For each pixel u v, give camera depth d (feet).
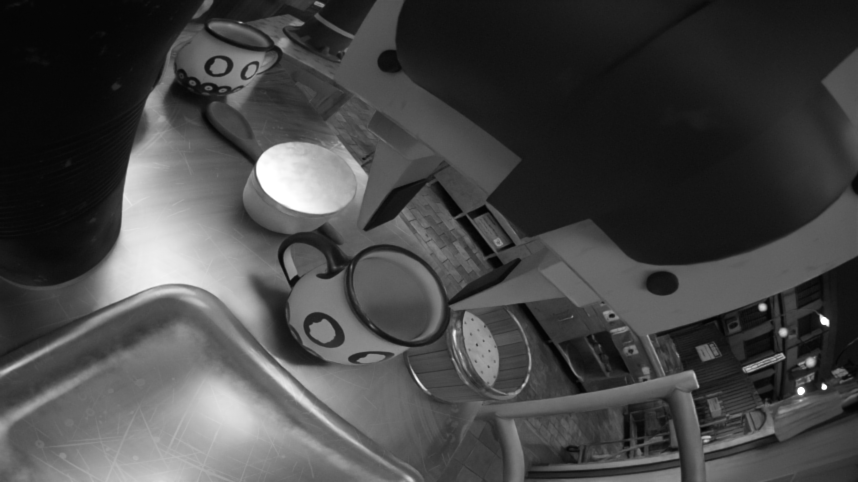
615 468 3.598
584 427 7.549
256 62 0.667
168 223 0.510
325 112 2.009
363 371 0.699
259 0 1.737
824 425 1.429
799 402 1.787
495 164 0.170
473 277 7.239
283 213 0.600
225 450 0.357
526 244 7.449
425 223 6.923
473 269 7.478
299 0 1.784
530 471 4.502
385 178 0.307
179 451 0.295
